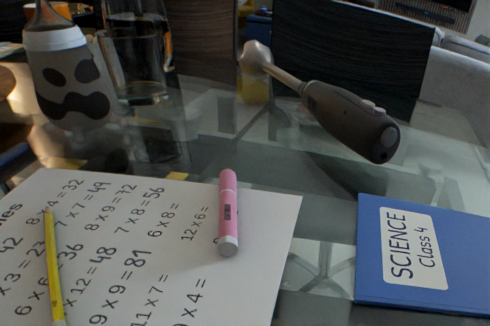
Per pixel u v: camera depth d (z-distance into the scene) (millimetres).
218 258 238
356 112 365
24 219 213
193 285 216
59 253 203
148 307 196
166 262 223
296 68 803
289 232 277
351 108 369
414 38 776
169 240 238
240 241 256
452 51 1728
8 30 638
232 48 752
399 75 841
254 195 301
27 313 168
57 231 215
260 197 301
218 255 240
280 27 721
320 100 396
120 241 225
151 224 244
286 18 713
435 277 278
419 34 767
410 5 3770
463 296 271
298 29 740
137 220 243
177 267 223
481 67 1680
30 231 208
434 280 275
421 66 815
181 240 241
